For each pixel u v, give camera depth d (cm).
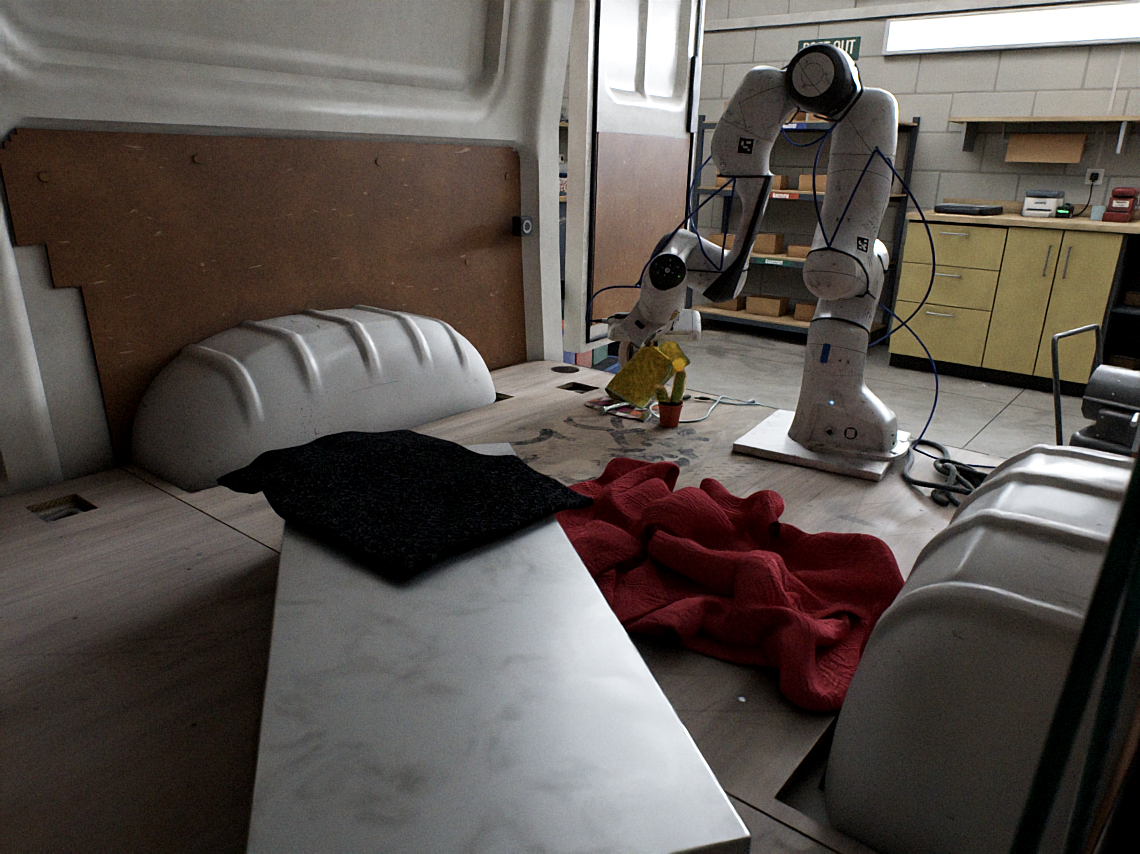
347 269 171.9
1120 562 26.1
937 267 456.0
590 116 225.9
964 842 62.0
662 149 266.0
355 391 153.2
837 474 145.8
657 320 161.8
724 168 149.1
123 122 132.2
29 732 76.6
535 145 204.6
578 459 149.7
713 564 102.5
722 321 614.6
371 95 168.2
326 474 98.5
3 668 85.9
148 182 137.6
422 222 185.4
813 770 79.3
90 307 134.1
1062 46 450.0
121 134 132.9
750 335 567.5
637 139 250.4
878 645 73.2
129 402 141.3
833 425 151.7
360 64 167.6
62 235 129.0
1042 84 459.9
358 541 83.8
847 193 140.2
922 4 484.8
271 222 156.4
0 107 118.8
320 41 159.4
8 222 123.5
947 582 72.3
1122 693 35.2
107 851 64.0
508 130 199.9
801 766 76.0
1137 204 446.0
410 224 182.8
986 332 448.3
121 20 131.7
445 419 170.3
